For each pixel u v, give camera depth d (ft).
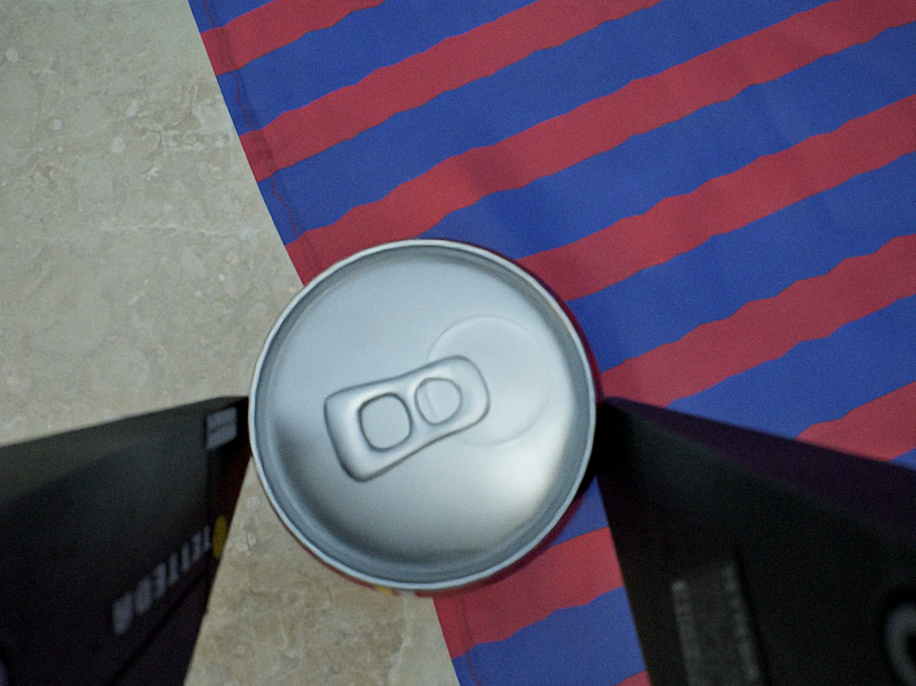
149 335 0.761
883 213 0.759
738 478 0.214
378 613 0.696
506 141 0.789
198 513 0.301
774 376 0.728
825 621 0.167
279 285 0.767
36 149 0.809
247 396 0.382
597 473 0.388
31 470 0.194
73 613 0.194
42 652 0.178
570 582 0.694
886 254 0.750
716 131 0.784
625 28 0.813
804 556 0.177
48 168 0.804
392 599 0.699
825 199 0.764
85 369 0.755
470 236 0.744
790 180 0.770
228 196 0.790
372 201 0.780
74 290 0.773
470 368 0.357
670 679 0.271
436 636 0.691
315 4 0.832
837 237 0.755
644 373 0.732
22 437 0.743
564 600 0.691
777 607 0.190
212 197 0.790
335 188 0.785
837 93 0.789
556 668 0.679
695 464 0.248
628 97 0.796
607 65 0.804
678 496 0.265
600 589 0.691
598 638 0.683
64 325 0.766
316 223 0.777
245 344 0.755
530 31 0.816
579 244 0.762
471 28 0.819
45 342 0.763
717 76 0.797
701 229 0.762
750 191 0.769
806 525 0.176
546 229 0.758
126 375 0.753
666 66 0.802
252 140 0.800
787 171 0.772
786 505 0.186
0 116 0.819
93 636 0.206
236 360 0.752
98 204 0.793
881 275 0.746
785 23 0.808
